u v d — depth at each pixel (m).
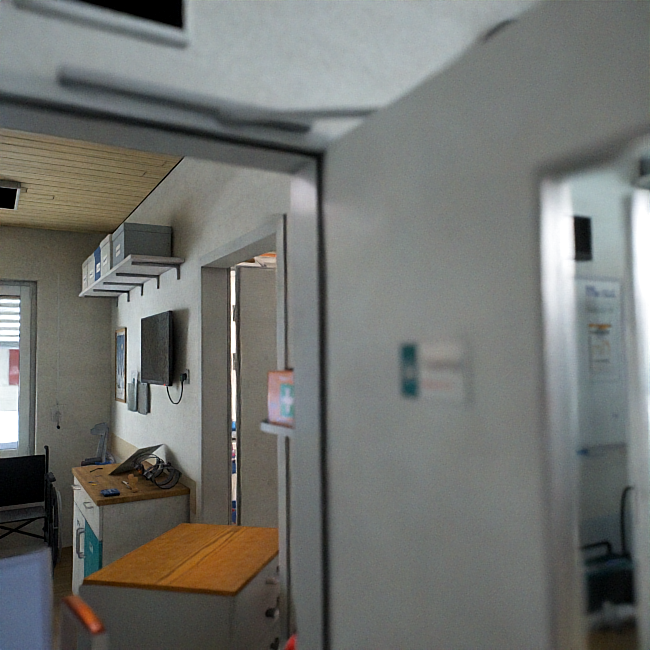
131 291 4.709
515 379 0.865
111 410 5.415
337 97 1.462
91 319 5.399
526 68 0.856
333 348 1.334
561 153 0.801
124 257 3.468
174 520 3.195
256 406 3.205
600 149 0.746
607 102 0.743
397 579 1.112
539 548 0.825
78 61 1.177
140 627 2.190
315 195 1.447
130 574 2.292
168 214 3.737
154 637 2.174
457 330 0.975
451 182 0.993
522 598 0.851
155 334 3.664
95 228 5.231
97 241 5.459
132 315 4.665
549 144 0.818
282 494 2.200
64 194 4.155
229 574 2.267
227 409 3.139
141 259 3.297
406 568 1.088
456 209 0.981
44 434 5.170
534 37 0.845
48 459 4.728
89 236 5.428
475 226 0.941
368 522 1.200
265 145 1.379
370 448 1.197
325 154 1.430
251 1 1.364
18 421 5.205
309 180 1.476
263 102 1.365
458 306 0.973
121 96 1.203
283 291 2.216
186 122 1.264
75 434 5.288
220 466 3.105
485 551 0.915
